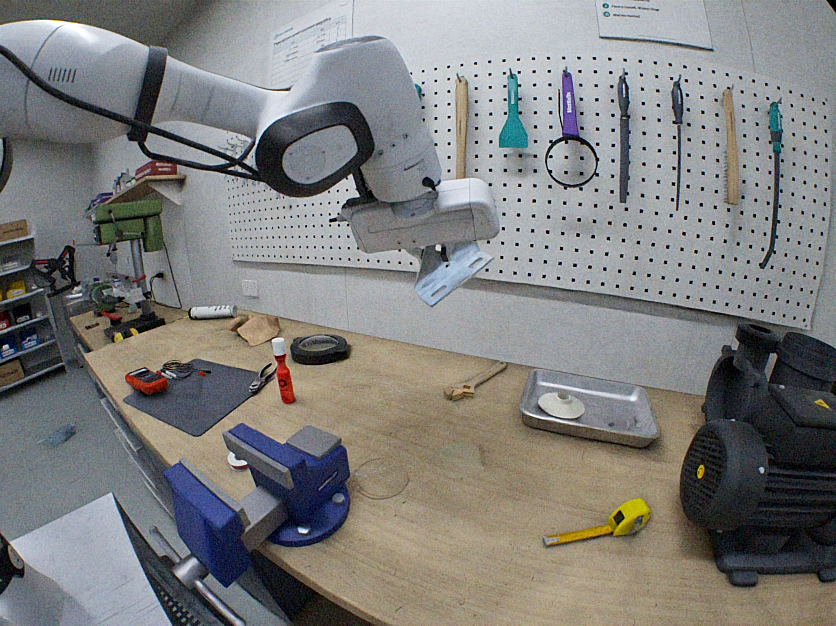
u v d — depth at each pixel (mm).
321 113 236
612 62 524
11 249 1760
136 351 931
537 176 707
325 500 418
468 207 359
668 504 376
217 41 1054
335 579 317
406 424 638
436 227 404
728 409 509
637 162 585
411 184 326
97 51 121
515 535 378
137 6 847
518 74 636
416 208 384
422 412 679
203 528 243
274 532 361
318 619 711
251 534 314
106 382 710
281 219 1126
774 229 423
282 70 945
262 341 1039
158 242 1427
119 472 1340
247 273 1350
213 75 248
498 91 674
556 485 460
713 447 281
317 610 741
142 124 178
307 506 382
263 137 240
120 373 770
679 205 566
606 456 510
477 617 268
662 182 570
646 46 481
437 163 335
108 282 2414
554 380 758
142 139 214
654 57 470
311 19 825
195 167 256
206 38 1081
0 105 87
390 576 325
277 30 896
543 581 303
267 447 349
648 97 517
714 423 295
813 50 225
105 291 1394
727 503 224
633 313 712
